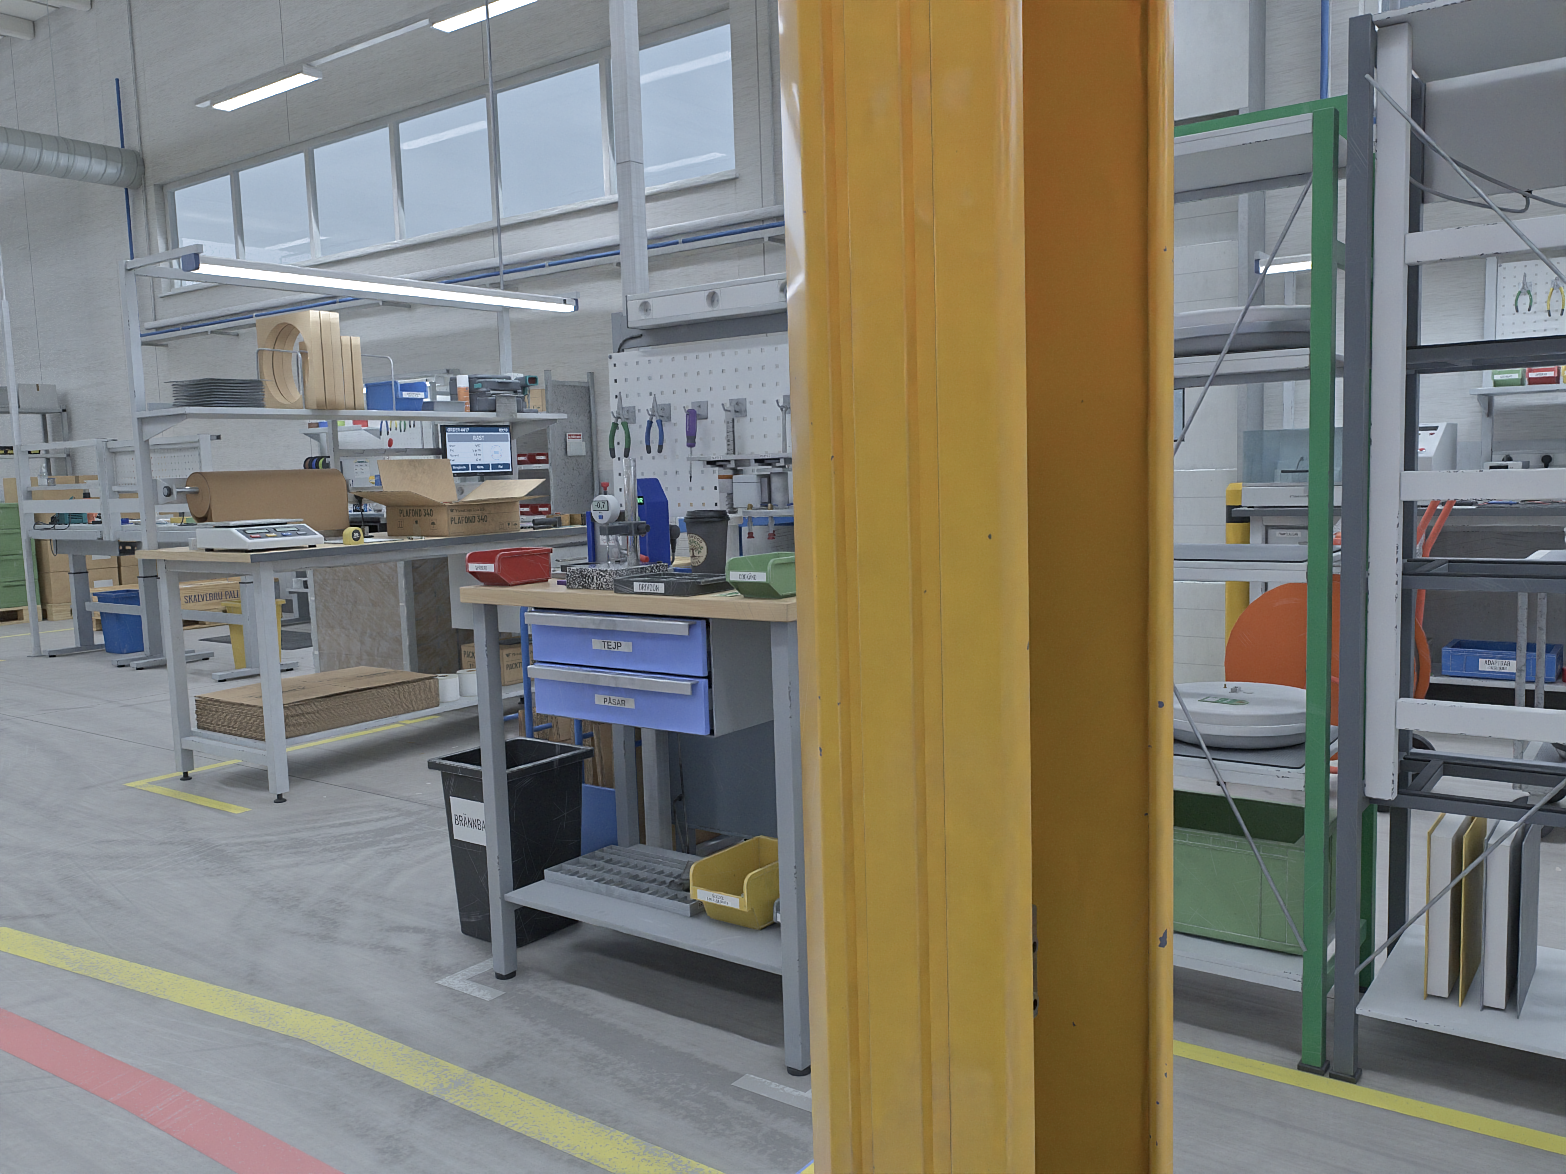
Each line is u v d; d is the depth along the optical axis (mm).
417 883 3548
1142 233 439
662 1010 2665
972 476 346
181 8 10947
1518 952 2356
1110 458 454
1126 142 439
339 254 10108
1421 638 4086
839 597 378
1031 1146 367
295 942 3125
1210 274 5877
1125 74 436
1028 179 462
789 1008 2354
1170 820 453
